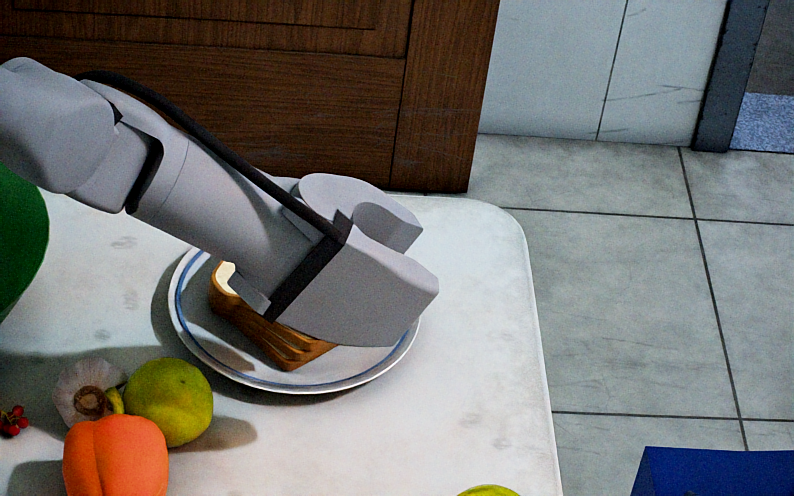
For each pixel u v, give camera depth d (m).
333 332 1.270
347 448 1.392
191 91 2.571
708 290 2.633
